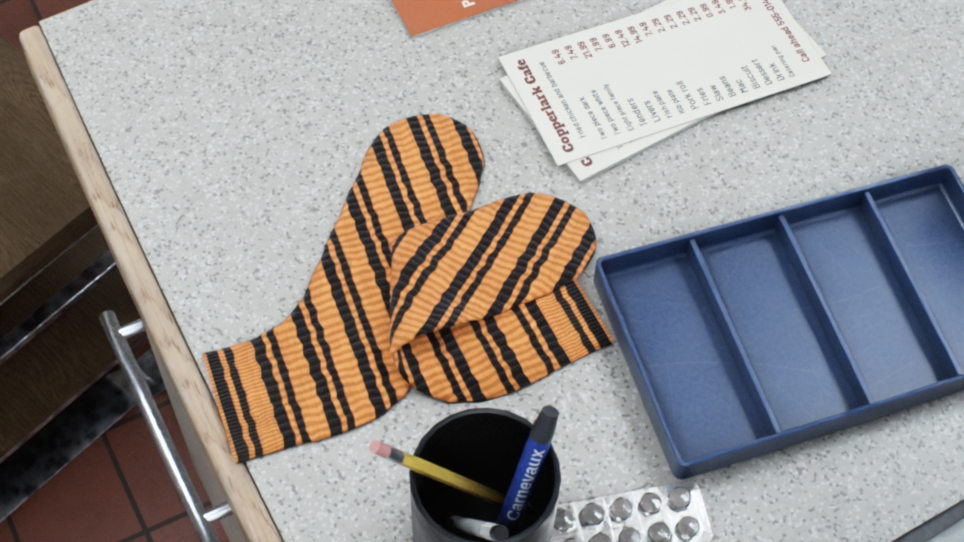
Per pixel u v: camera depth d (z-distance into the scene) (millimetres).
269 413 909
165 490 1846
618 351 940
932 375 929
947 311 954
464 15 1078
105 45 1063
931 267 971
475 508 879
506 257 967
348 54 1061
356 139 1022
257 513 879
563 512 874
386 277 959
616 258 951
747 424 910
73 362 1755
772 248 977
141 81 1046
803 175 1013
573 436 909
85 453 1870
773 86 1046
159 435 1032
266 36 1069
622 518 875
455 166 1006
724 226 962
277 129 1026
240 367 925
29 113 1598
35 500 1834
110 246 990
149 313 949
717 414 913
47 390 1735
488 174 1009
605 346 940
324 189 1000
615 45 1062
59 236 1526
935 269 970
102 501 1836
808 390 923
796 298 957
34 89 1615
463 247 969
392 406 918
